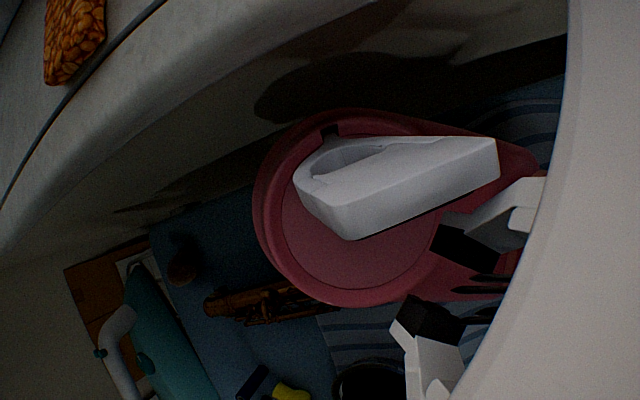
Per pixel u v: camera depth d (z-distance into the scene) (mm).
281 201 169
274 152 181
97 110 97
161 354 380
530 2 155
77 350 687
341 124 156
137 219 757
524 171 177
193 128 237
